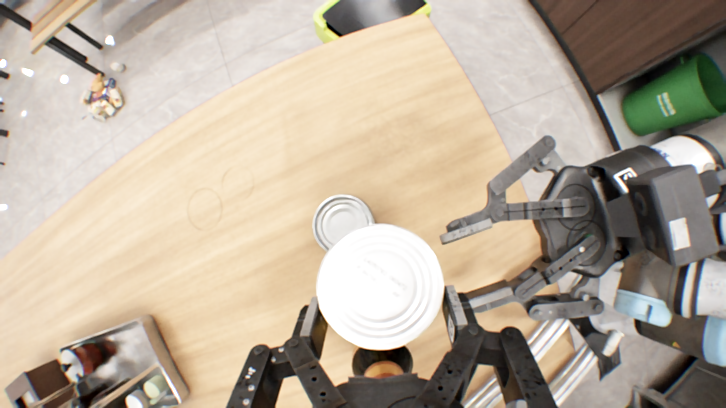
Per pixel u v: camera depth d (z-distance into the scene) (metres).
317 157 0.396
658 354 1.109
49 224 0.383
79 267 0.379
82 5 0.744
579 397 1.095
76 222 0.384
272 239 0.389
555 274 0.154
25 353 0.361
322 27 0.729
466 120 0.402
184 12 1.199
